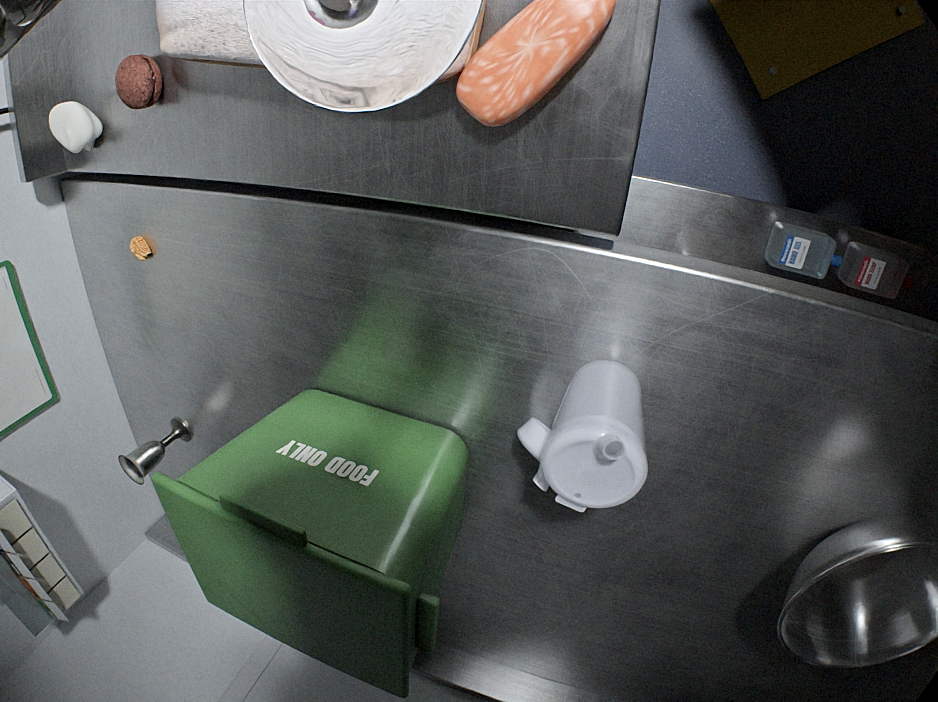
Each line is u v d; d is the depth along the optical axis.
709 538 0.438
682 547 0.455
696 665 0.539
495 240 0.379
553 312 0.390
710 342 0.352
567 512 0.487
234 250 0.484
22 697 0.525
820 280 0.875
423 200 0.372
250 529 0.341
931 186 0.825
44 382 0.589
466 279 0.405
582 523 0.487
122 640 0.662
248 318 0.523
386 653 0.362
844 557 0.312
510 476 0.491
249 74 0.370
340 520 0.361
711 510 0.422
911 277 0.787
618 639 0.562
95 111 0.451
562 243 0.362
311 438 0.449
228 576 0.406
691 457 0.404
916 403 0.303
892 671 0.430
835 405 0.333
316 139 0.379
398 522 0.366
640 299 0.358
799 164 0.945
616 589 0.518
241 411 0.610
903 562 0.357
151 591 0.755
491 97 0.293
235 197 0.451
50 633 0.636
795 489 0.379
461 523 0.554
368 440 0.455
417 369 0.469
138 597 0.739
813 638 0.383
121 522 0.784
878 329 0.295
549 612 0.581
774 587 0.437
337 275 0.451
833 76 0.825
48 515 0.630
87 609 0.695
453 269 0.405
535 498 0.493
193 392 0.634
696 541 0.445
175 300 0.558
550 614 0.583
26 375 0.559
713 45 0.901
